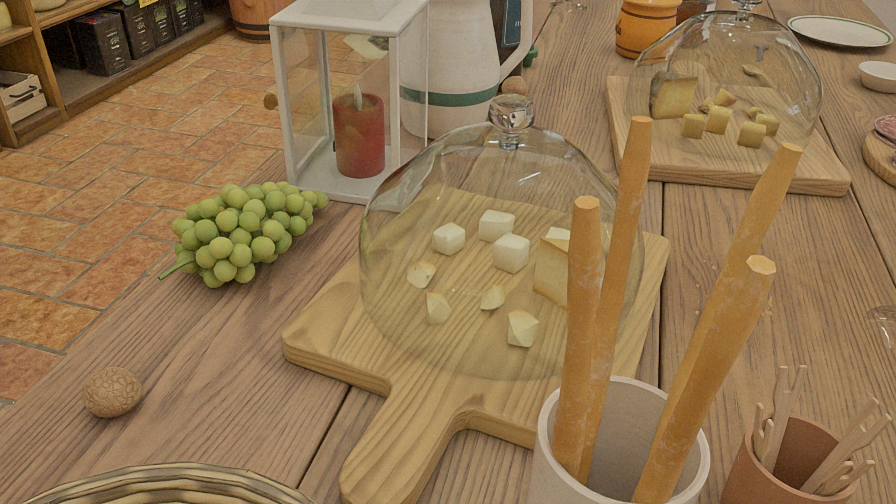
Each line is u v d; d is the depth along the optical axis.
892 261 0.590
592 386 0.277
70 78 2.691
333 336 0.458
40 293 1.690
